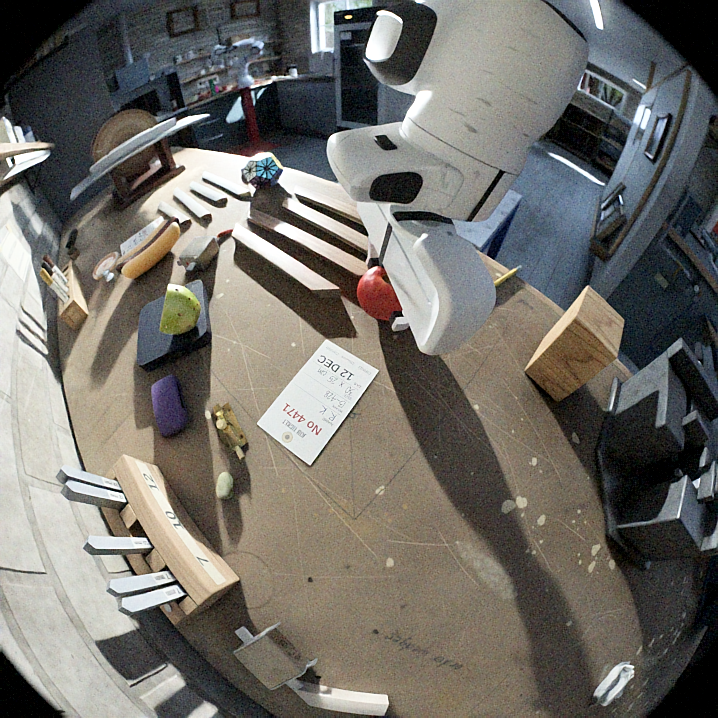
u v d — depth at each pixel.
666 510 0.128
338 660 0.163
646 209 0.726
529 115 0.086
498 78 0.073
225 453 0.258
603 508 0.213
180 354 0.305
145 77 1.102
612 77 1.571
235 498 0.238
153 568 0.150
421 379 0.295
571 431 0.263
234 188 0.494
